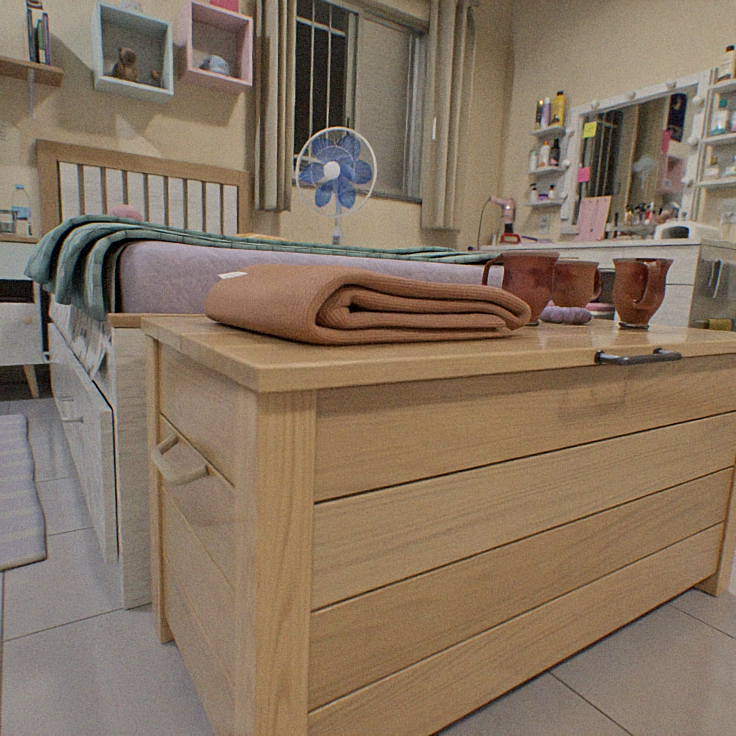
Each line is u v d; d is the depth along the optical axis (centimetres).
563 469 62.0
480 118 360.2
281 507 41.1
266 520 40.5
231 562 47.6
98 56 219.5
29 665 69.8
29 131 225.3
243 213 277.9
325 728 48.1
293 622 43.5
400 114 336.3
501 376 53.4
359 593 47.8
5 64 205.0
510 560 59.2
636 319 89.0
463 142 337.3
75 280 105.7
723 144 255.7
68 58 228.6
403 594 50.8
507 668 62.3
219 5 249.9
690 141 260.3
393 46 325.5
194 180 262.3
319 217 306.3
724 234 259.6
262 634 42.0
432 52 320.8
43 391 221.3
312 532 43.1
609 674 72.9
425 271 109.2
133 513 80.2
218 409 48.2
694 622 85.3
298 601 43.4
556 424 59.8
